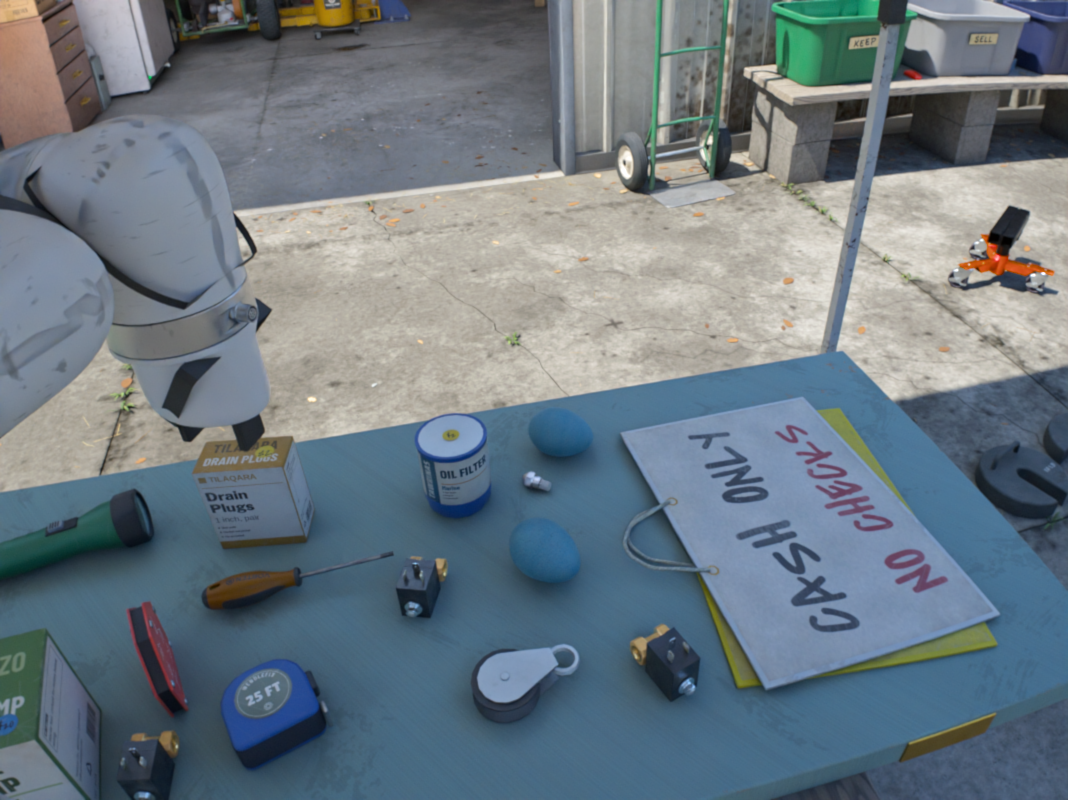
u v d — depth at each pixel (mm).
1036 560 769
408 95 5128
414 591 727
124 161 332
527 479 878
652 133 3446
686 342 2568
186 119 4941
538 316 2749
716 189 3598
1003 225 2644
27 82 4397
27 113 4498
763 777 610
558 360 2514
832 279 2869
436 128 4537
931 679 670
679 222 3339
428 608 739
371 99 5087
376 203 3654
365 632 738
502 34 6525
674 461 896
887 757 634
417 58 5959
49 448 2255
